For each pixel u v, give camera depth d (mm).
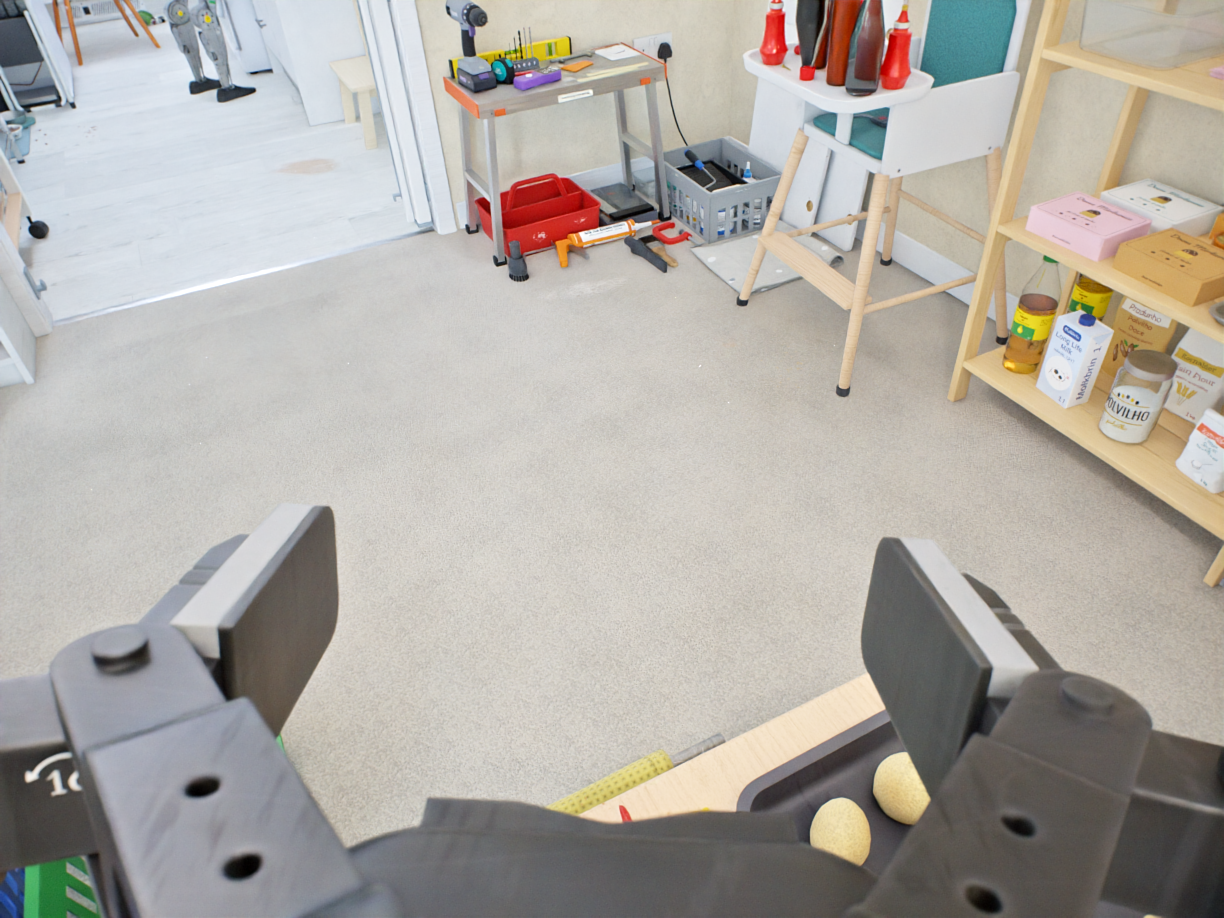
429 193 2889
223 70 4119
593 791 640
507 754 1453
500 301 2600
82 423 2236
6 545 1904
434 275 2746
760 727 619
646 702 1515
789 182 2232
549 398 2213
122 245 3028
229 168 3526
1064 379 1858
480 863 66
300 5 3576
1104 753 82
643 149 2872
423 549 1827
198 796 65
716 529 1827
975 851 62
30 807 83
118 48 5022
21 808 83
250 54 4416
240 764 66
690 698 1516
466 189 2856
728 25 3009
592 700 1524
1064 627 1590
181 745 67
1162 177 1838
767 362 2284
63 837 85
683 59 3006
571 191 2999
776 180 2771
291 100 4150
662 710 1501
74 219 3217
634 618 1658
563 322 2490
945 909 57
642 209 2891
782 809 570
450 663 1600
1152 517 1788
